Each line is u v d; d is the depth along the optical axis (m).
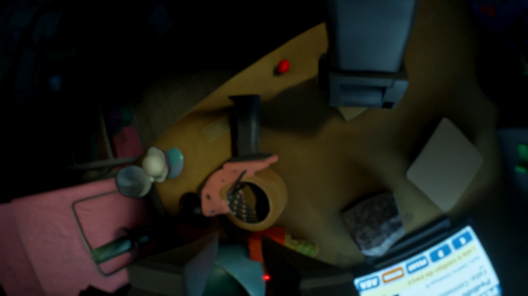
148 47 1.549
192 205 0.388
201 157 0.386
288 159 0.315
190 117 0.389
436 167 0.205
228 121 0.353
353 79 0.123
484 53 0.154
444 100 0.205
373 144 0.260
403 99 0.235
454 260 0.159
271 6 1.064
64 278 0.187
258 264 0.301
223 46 1.228
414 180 0.221
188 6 1.338
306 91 0.293
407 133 0.237
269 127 0.323
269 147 0.326
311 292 0.068
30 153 0.632
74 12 0.916
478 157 0.171
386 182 0.256
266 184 0.273
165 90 1.483
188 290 0.074
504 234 0.144
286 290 0.085
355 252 0.280
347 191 0.281
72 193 0.295
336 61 0.116
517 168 0.109
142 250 0.384
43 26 0.932
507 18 0.080
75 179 1.082
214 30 1.248
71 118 1.195
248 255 0.302
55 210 0.242
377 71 0.113
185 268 0.073
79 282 0.210
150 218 0.454
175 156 0.404
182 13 1.368
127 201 0.418
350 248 0.283
